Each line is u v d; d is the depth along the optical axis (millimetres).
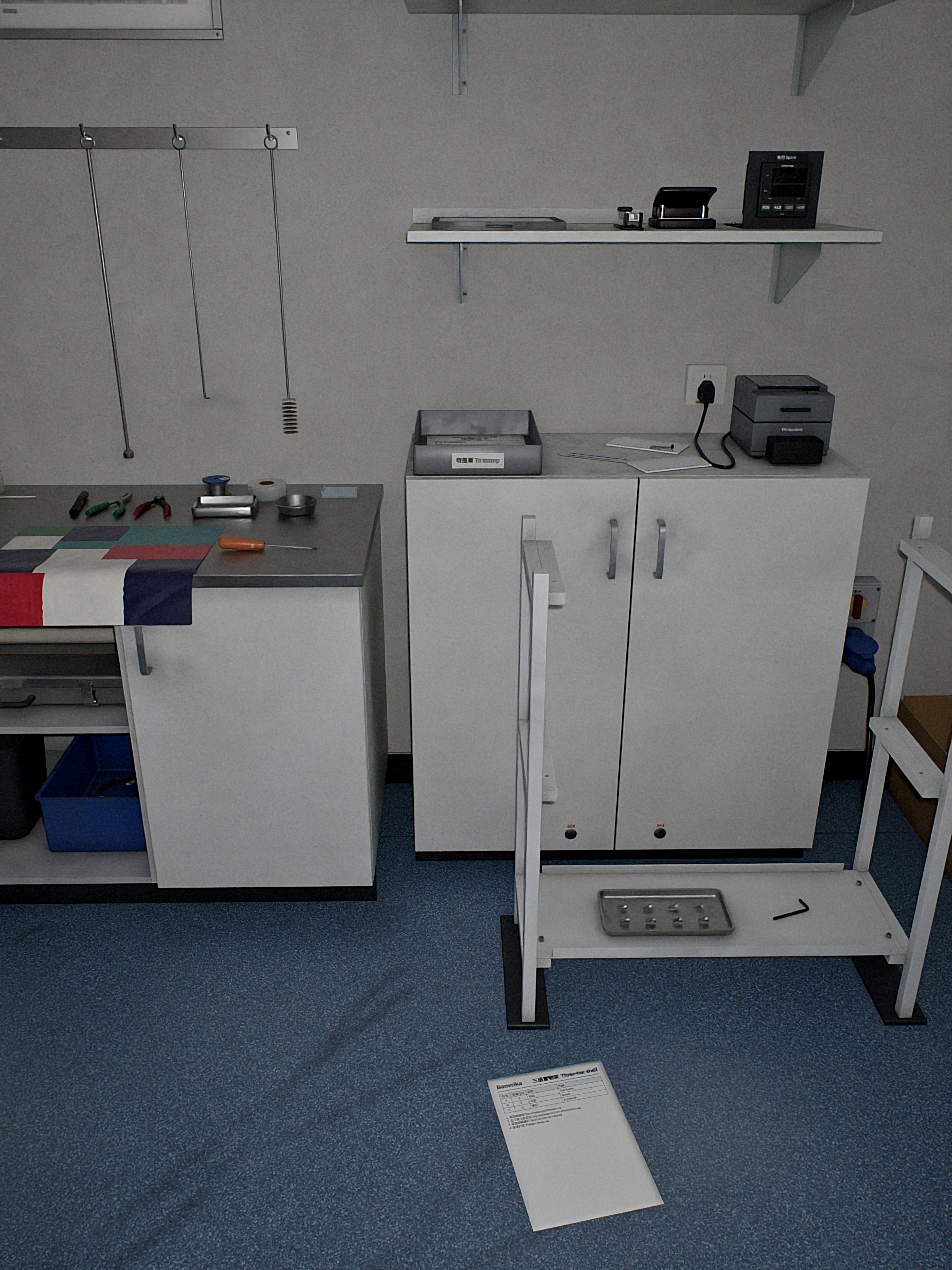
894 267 2264
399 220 2210
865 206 2214
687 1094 1826
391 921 2247
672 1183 1666
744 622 2158
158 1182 1666
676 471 2078
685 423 2393
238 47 2077
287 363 2295
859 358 2341
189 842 2156
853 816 2616
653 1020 1986
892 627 2607
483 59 2092
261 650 1985
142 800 2137
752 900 2087
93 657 2223
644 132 2150
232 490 2384
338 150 2154
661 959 2140
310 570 1907
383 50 2083
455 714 2233
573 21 2069
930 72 2115
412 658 2179
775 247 2240
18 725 2096
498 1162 1700
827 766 2753
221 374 2332
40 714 2138
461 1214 1615
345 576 1891
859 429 2405
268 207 2196
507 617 2145
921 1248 1566
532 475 2049
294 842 2160
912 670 2656
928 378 2361
